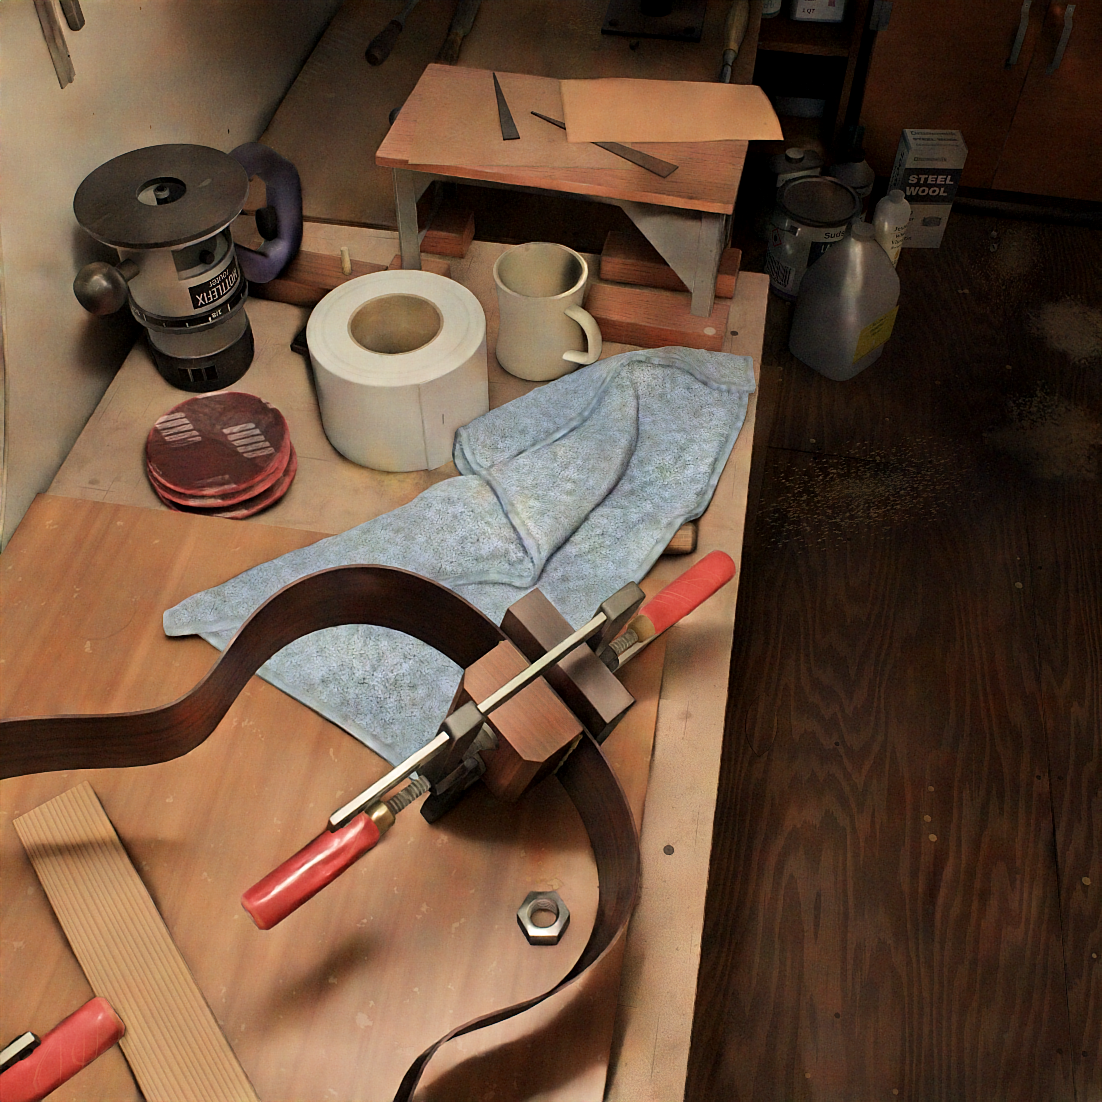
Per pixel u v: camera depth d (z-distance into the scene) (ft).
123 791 2.799
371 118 4.750
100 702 2.953
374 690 2.948
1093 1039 5.046
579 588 3.166
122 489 3.487
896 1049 5.025
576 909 2.622
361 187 4.449
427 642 2.677
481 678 2.360
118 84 3.651
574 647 2.217
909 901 5.442
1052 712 6.081
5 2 3.031
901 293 8.201
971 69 7.948
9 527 3.415
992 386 7.616
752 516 6.560
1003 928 5.360
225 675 2.349
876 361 7.759
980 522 6.890
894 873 5.529
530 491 3.293
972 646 6.340
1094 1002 5.146
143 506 3.445
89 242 3.624
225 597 3.089
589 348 3.585
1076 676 6.220
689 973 2.595
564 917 2.554
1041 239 8.604
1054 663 6.271
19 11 3.096
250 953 2.556
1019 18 7.635
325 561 3.155
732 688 6.170
